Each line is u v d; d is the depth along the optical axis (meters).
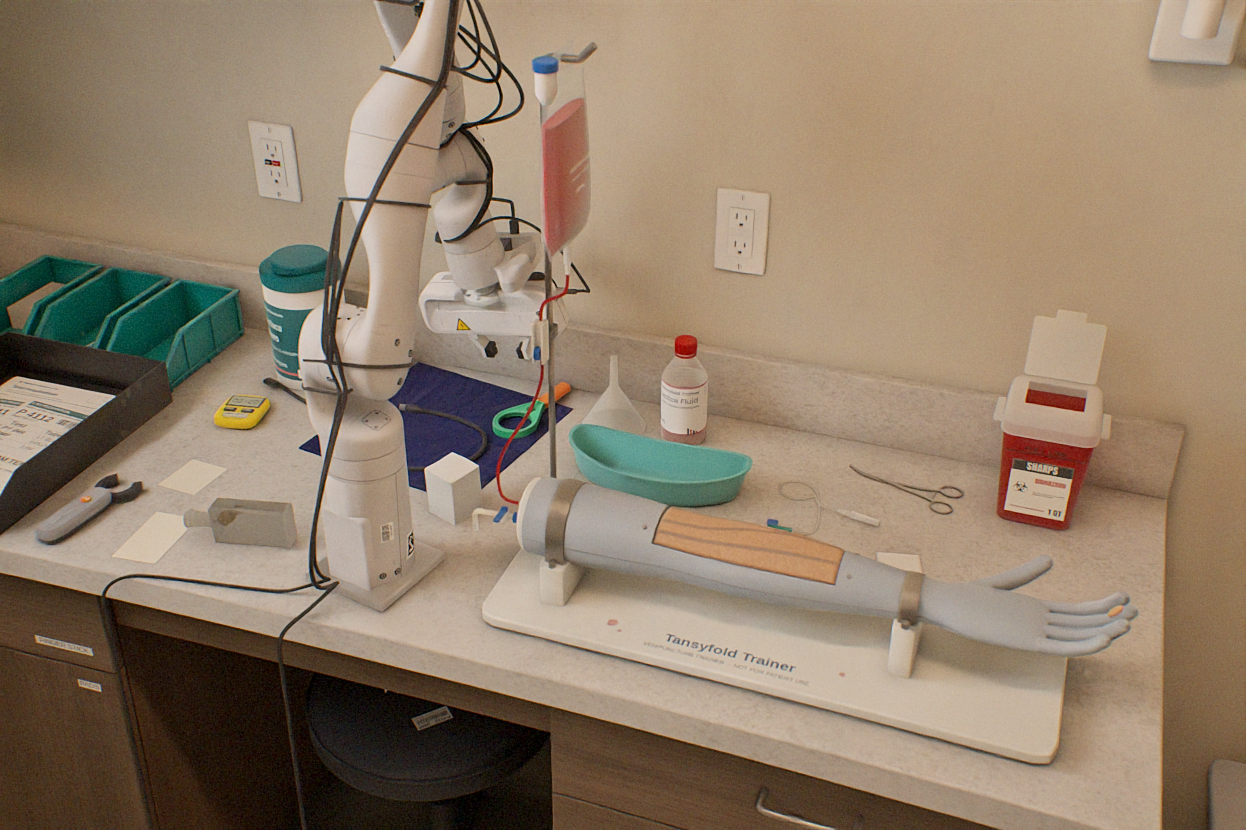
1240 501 1.753
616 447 1.808
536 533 1.515
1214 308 1.645
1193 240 1.615
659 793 1.536
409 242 1.425
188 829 1.998
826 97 1.675
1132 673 1.486
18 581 1.736
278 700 2.170
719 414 1.927
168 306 2.096
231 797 2.093
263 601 1.579
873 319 1.797
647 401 1.958
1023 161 1.634
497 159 1.873
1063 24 1.548
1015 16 1.560
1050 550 1.667
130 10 1.960
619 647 1.481
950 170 1.667
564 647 1.510
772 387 1.876
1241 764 1.883
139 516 1.722
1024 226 1.671
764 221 1.776
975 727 1.385
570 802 1.595
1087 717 1.429
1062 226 1.656
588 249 1.893
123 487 1.776
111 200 2.142
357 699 1.935
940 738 1.388
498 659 1.493
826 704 1.418
